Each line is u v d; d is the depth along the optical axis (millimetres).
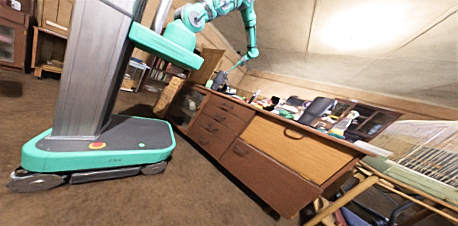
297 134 622
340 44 1978
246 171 737
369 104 3186
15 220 361
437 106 2621
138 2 399
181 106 1370
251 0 612
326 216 588
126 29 384
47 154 390
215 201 665
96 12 338
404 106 2866
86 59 380
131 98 1834
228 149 824
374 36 1613
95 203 468
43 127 725
